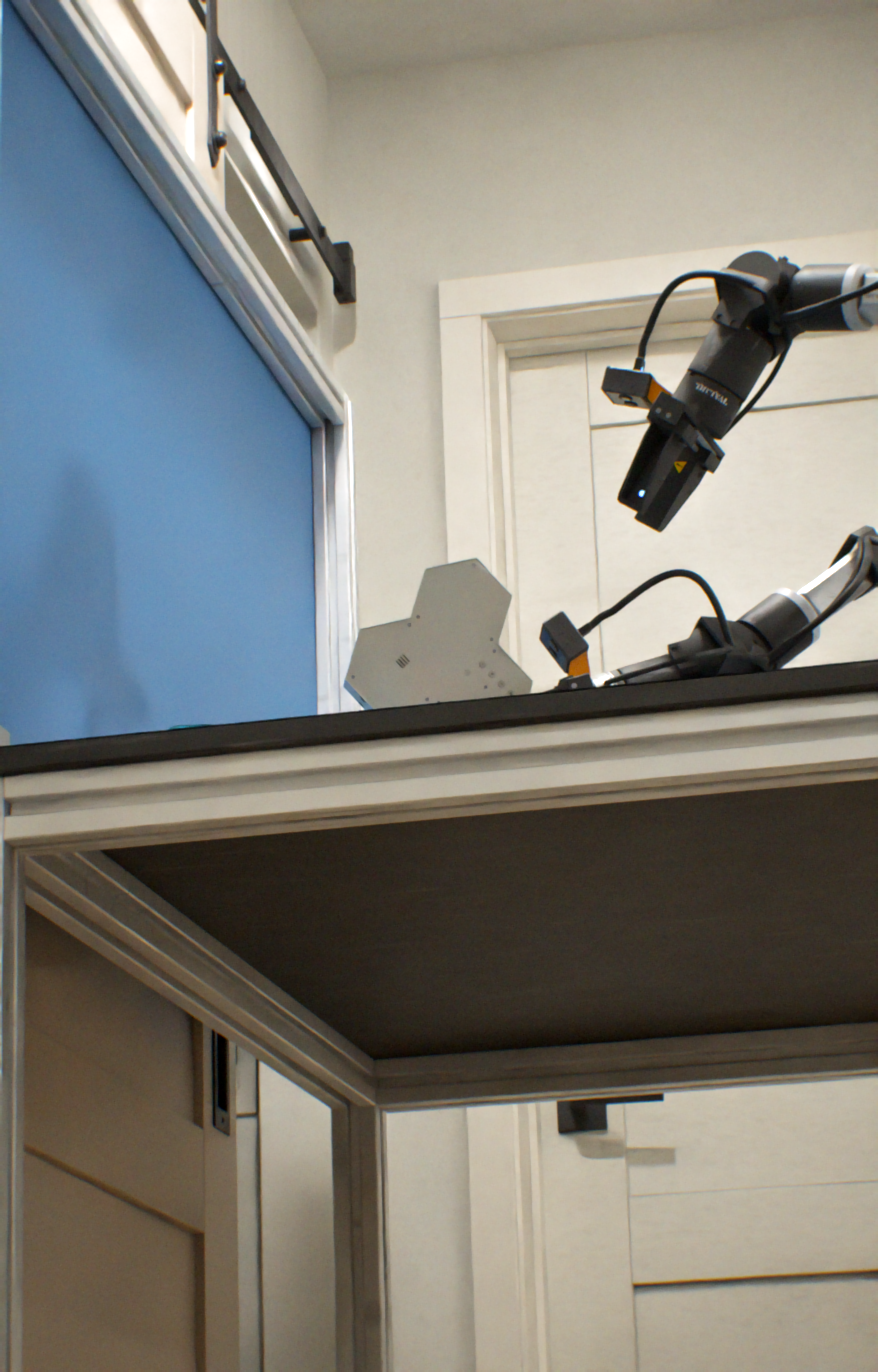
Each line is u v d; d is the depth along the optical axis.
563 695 2.200
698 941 2.850
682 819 2.459
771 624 2.826
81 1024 2.845
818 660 4.240
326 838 2.480
